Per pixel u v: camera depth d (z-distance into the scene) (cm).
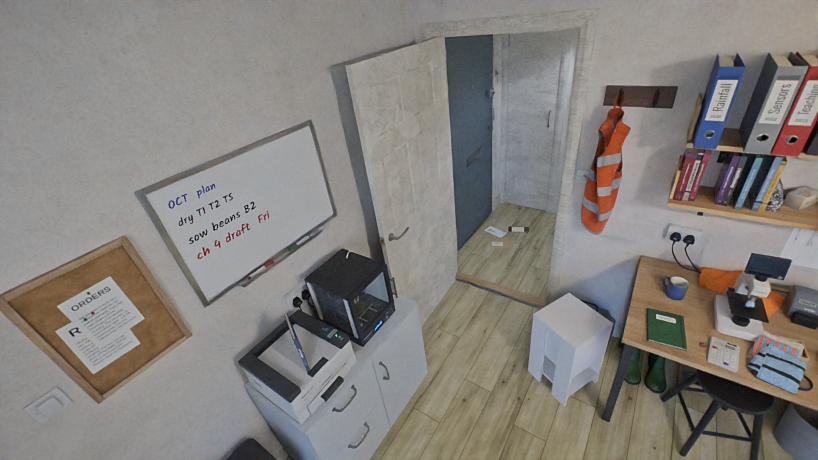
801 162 154.7
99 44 104.8
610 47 172.0
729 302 160.5
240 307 164.0
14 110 93.9
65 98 101.4
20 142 96.1
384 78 181.0
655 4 155.3
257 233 161.5
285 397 142.4
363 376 175.2
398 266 231.3
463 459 199.2
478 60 304.1
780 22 137.9
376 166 190.1
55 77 98.8
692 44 155.1
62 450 119.4
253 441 173.4
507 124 375.0
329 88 178.6
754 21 141.6
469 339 266.9
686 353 156.7
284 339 172.1
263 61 147.2
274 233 169.2
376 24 195.6
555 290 263.2
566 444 199.5
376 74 175.2
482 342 263.3
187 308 143.7
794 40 138.2
